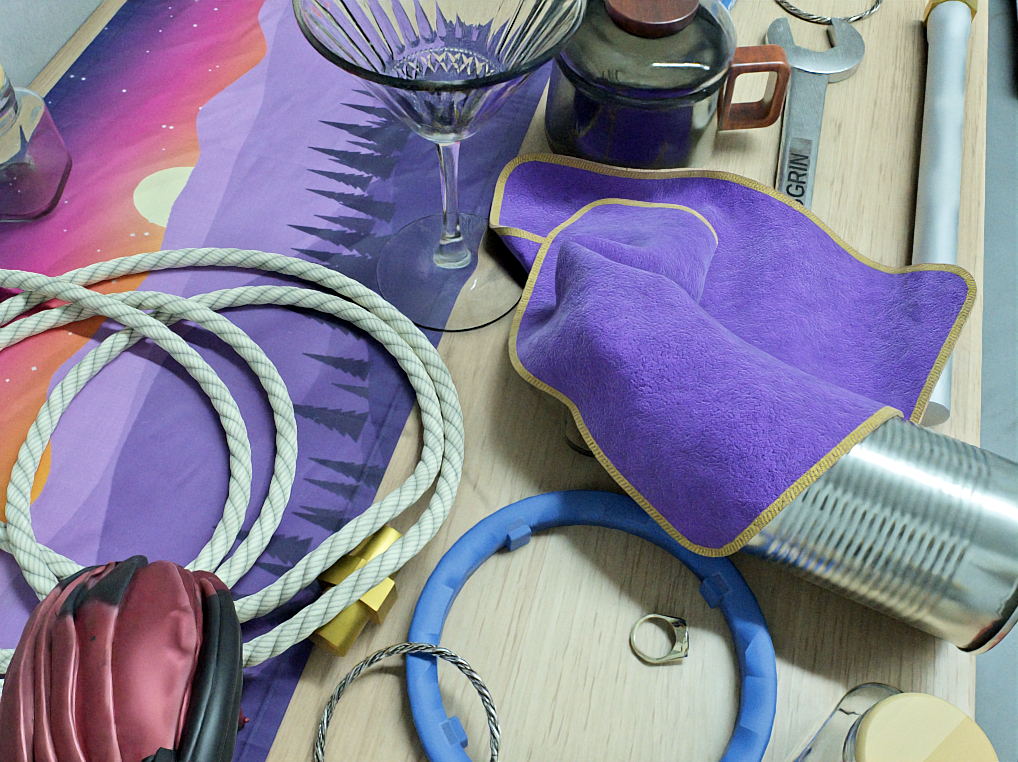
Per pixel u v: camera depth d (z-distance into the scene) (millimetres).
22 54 543
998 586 325
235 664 242
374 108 545
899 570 335
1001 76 1935
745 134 541
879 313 464
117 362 444
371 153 525
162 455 417
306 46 574
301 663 368
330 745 352
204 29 581
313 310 463
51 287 443
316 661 370
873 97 562
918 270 463
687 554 387
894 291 467
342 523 401
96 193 503
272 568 389
